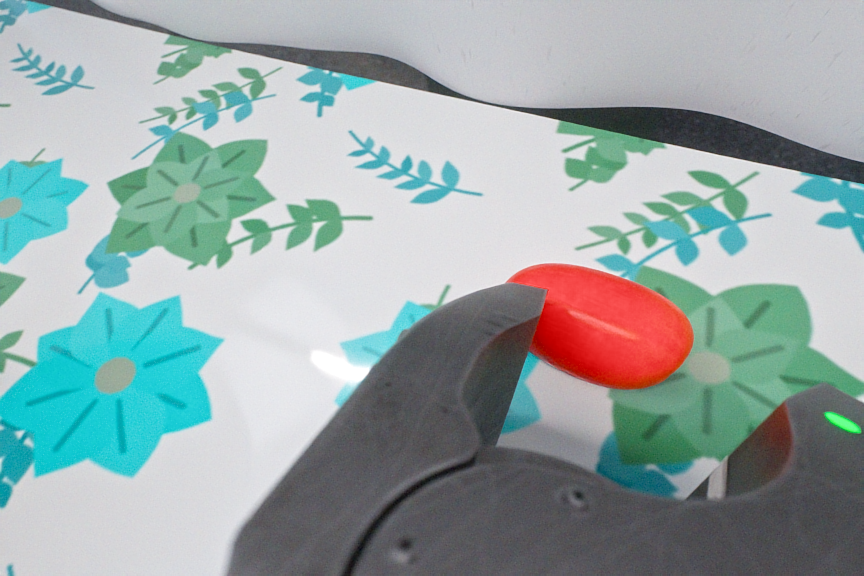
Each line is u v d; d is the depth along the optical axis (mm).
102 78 292
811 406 87
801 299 179
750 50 183
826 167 957
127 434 193
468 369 80
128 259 231
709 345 177
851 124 187
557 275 154
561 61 203
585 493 57
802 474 66
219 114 265
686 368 174
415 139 238
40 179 262
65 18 323
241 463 182
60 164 265
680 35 184
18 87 298
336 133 247
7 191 261
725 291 184
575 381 178
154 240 234
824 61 173
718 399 168
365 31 254
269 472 179
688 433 165
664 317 140
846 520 59
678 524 56
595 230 203
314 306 206
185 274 223
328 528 51
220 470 182
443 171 227
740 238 193
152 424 193
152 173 253
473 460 65
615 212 205
